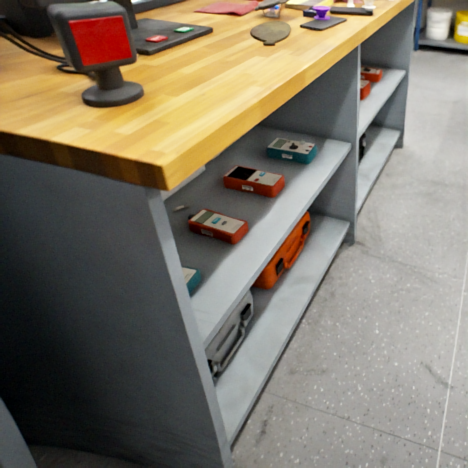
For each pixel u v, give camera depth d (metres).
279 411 1.164
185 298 0.691
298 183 1.268
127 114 0.643
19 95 0.679
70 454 1.091
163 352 0.772
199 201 1.170
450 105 3.090
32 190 0.633
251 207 1.158
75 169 0.586
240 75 0.812
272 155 1.379
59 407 1.006
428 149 2.491
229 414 1.040
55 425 1.052
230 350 1.172
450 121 2.849
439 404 1.205
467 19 4.037
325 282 1.569
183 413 0.876
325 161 1.386
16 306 0.825
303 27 1.146
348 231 1.723
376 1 1.541
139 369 0.834
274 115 1.541
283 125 1.552
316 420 1.149
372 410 1.181
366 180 1.959
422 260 1.693
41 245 0.704
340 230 1.646
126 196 0.579
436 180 2.204
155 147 0.564
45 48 0.883
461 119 2.886
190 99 0.703
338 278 1.588
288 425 1.134
